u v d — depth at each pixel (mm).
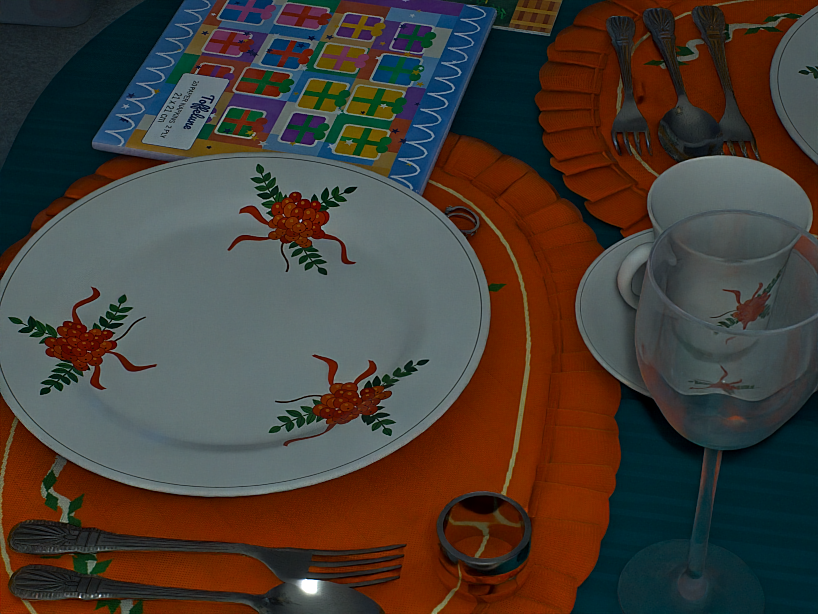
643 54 1191
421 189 1076
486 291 987
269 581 871
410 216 1039
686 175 968
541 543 887
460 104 1160
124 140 1112
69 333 983
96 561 881
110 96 1169
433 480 917
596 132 1130
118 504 907
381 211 1045
